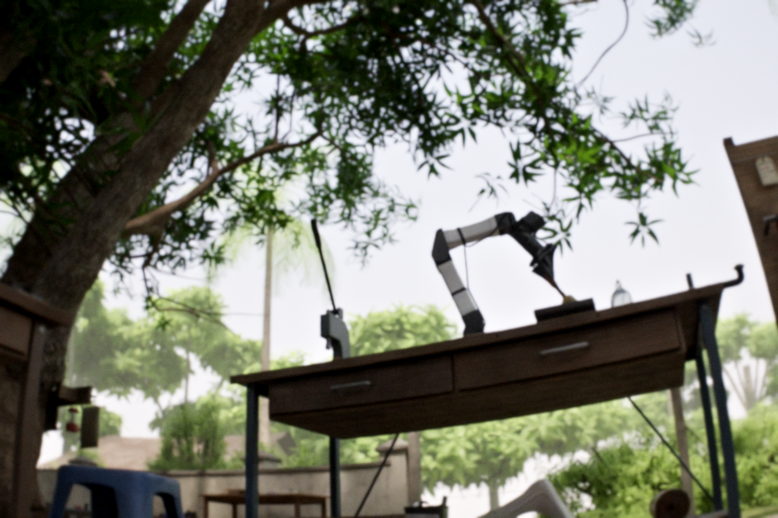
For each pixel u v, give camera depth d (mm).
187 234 10498
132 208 3574
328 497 6039
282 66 8857
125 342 25640
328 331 2085
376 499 5960
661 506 1339
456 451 20254
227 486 6805
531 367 1564
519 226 2051
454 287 2020
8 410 3252
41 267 3924
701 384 1792
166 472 7265
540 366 1554
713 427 1720
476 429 21088
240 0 3634
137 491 1396
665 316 1447
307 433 22628
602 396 1788
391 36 7790
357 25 8278
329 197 11956
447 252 2054
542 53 8432
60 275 3460
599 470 6902
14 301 1085
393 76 9894
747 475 6396
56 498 1387
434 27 8817
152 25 3615
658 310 1486
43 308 1151
